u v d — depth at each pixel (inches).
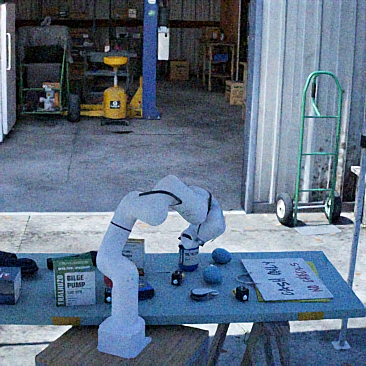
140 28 555.03
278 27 206.61
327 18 207.80
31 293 87.70
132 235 199.37
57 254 101.43
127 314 77.52
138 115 384.97
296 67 211.20
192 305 86.03
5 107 307.50
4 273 85.05
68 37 361.33
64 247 188.11
